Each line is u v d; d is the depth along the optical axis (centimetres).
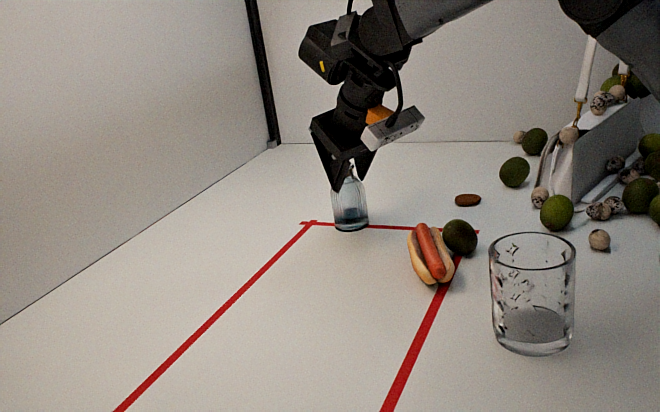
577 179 88.8
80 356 69.8
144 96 103.6
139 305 79.3
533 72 115.5
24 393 64.6
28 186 83.0
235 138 129.8
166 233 101.5
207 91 120.1
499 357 59.4
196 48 116.5
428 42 121.2
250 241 93.7
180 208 112.1
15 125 80.9
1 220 79.4
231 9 127.0
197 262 89.2
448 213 93.3
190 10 114.4
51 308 82.0
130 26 100.1
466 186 102.8
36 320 79.4
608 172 98.4
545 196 88.7
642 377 54.0
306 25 130.2
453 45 119.5
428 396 55.5
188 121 114.8
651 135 94.7
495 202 94.8
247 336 69.0
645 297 65.4
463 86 122.0
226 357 65.7
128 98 100.1
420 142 130.3
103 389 63.3
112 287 85.4
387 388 57.3
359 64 75.8
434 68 122.8
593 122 92.3
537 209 90.2
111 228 97.4
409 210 96.5
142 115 103.3
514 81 117.6
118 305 80.1
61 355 70.6
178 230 102.0
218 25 122.9
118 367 66.7
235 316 73.4
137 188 102.7
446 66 121.7
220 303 76.9
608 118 94.2
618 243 77.3
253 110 136.2
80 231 91.6
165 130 108.8
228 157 127.6
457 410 53.4
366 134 75.0
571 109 115.5
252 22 133.3
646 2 53.6
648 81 56.5
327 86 134.0
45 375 67.2
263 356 64.9
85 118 91.9
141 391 62.1
